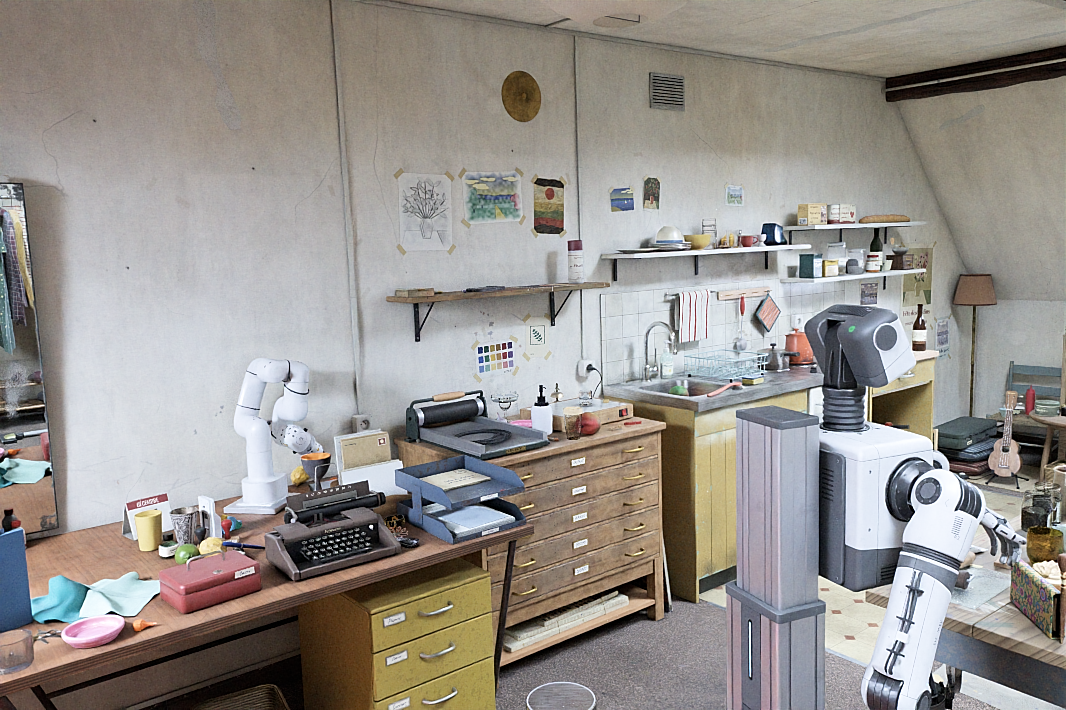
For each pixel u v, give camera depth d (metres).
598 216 4.022
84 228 2.709
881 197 5.480
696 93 4.358
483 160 3.601
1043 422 5.111
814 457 1.574
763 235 4.498
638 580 3.836
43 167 2.628
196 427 2.970
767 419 1.565
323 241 3.195
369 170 3.286
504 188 3.677
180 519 2.517
